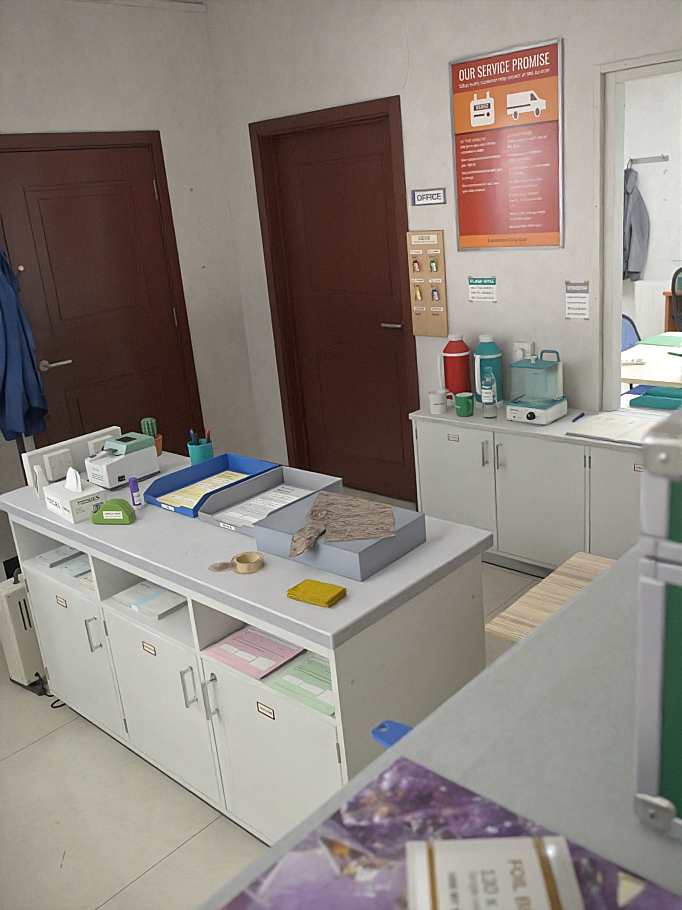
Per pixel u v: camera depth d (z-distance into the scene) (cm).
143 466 271.1
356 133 410.0
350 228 430.6
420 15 355.9
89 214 412.7
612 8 301.5
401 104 375.6
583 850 38.9
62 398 417.5
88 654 261.0
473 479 364.1
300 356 485.6
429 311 396.8
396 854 39.7
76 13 393.1
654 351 427.6
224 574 198.6
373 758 188.3
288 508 215.4
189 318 467.0
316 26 395.6
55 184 398.1
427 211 382.8
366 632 179.4
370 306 436.8
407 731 51.1
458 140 359.7
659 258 666.9
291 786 199.7
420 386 416.5
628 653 54.4
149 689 238.1
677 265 658.8
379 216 415.3
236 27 431.2
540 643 56.5
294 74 413.6
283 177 452.9
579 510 331.4
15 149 381.6
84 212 410.6
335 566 192.0
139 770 261.7
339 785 185.4
